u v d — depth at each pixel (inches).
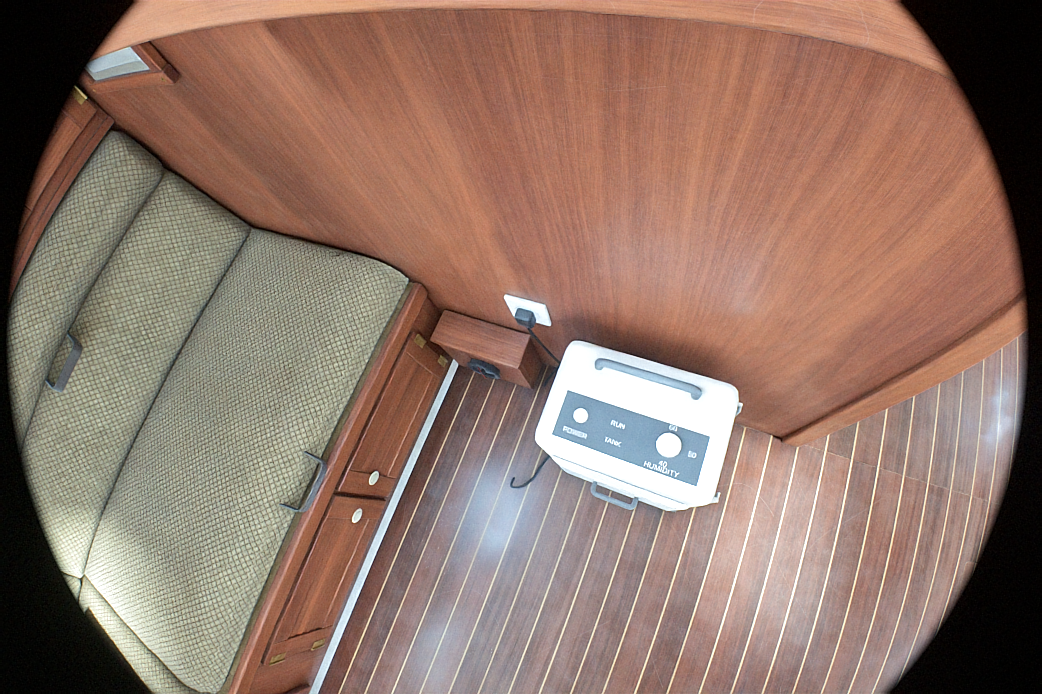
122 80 21.51
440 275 34.38
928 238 13.16
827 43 9.42
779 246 16.90
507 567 40.25
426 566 41.73
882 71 9.31
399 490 45.07
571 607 37.90
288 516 31.35
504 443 44.61
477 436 45.46
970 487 33.55
